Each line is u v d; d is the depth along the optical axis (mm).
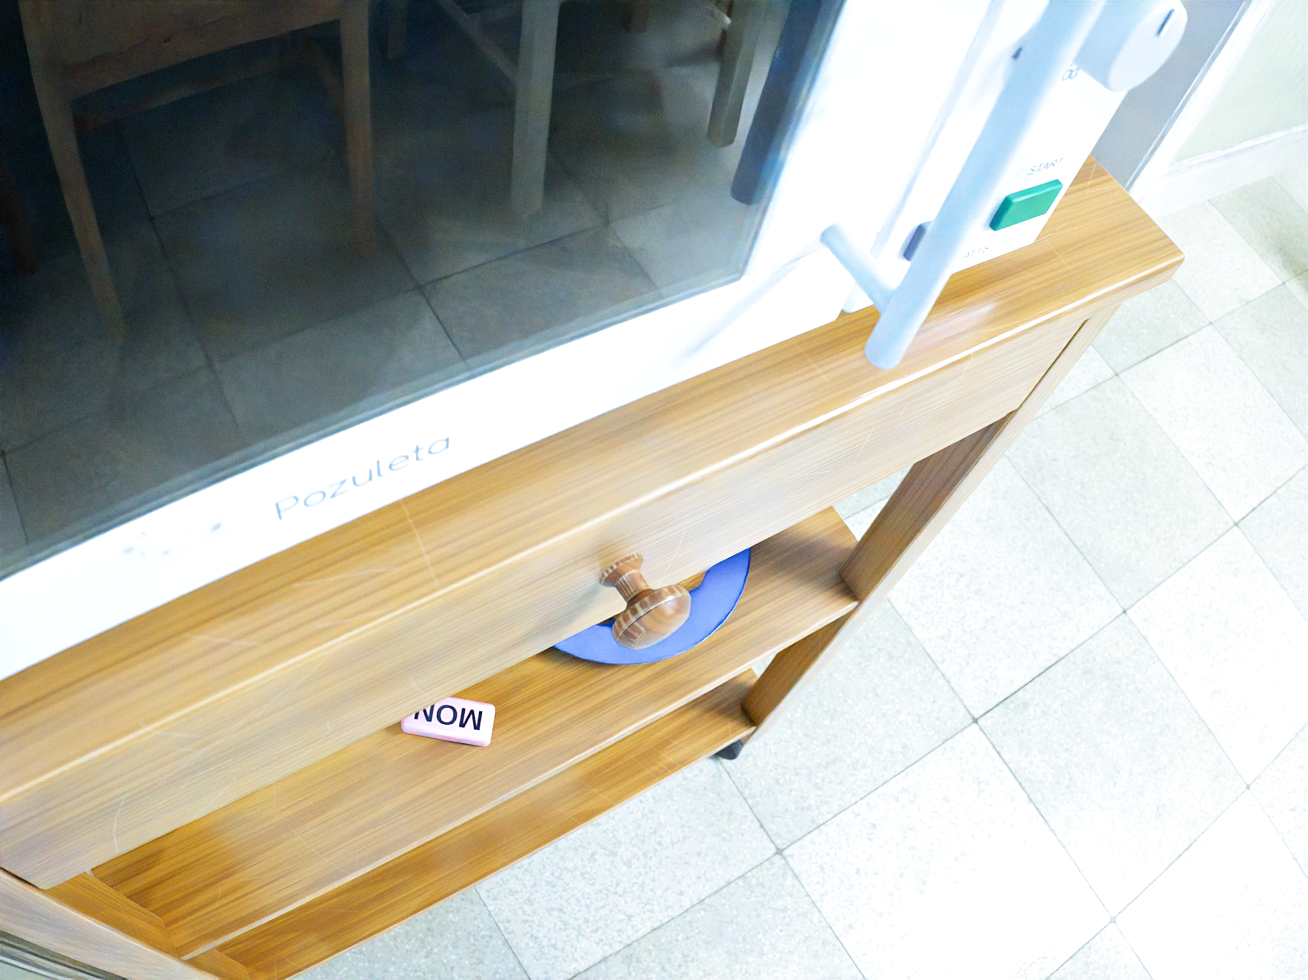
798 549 823
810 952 1085
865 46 260
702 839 1127
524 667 732
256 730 354
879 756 1215
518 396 313
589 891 1075
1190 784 1273
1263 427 1637
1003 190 380
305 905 889
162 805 360
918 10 258
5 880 331
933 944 1112
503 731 707
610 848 1103
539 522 346
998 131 252
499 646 424
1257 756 1314
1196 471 1549
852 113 284
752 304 347
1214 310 1761
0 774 267
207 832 629
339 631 314
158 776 337
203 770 356
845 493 523
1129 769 1268
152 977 572
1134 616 1387
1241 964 1156
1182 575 1440
